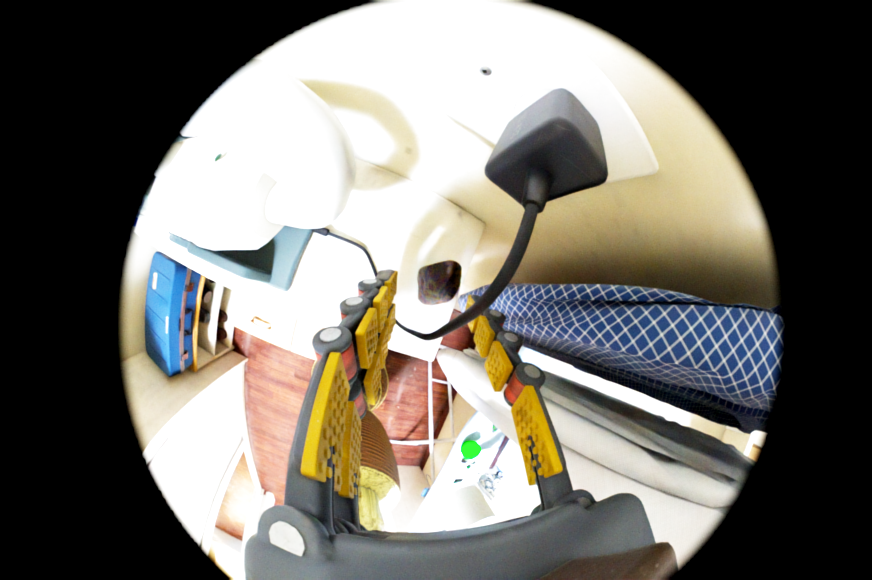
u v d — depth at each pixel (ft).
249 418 2.825
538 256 0.747
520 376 0.252
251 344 2.832
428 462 5.014
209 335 1.693
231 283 0.322
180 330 0.744
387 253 0.541
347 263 0.496
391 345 0.595
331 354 0.168
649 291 0.249
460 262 0.646
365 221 0.492
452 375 0.892
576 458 0.273
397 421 4.714
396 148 0.375
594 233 0.430
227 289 2.214
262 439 3.007
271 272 0.371
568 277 0.792
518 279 1.126
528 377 0.249
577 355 0.547
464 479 2.192
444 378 5.090
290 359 3.352
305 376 3.556
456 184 0.493
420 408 4.939
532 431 0.198
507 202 0.497
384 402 4.485
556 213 0.444
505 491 2.613
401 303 0.587
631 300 0.274
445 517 1.819
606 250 0.466
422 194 0.546
